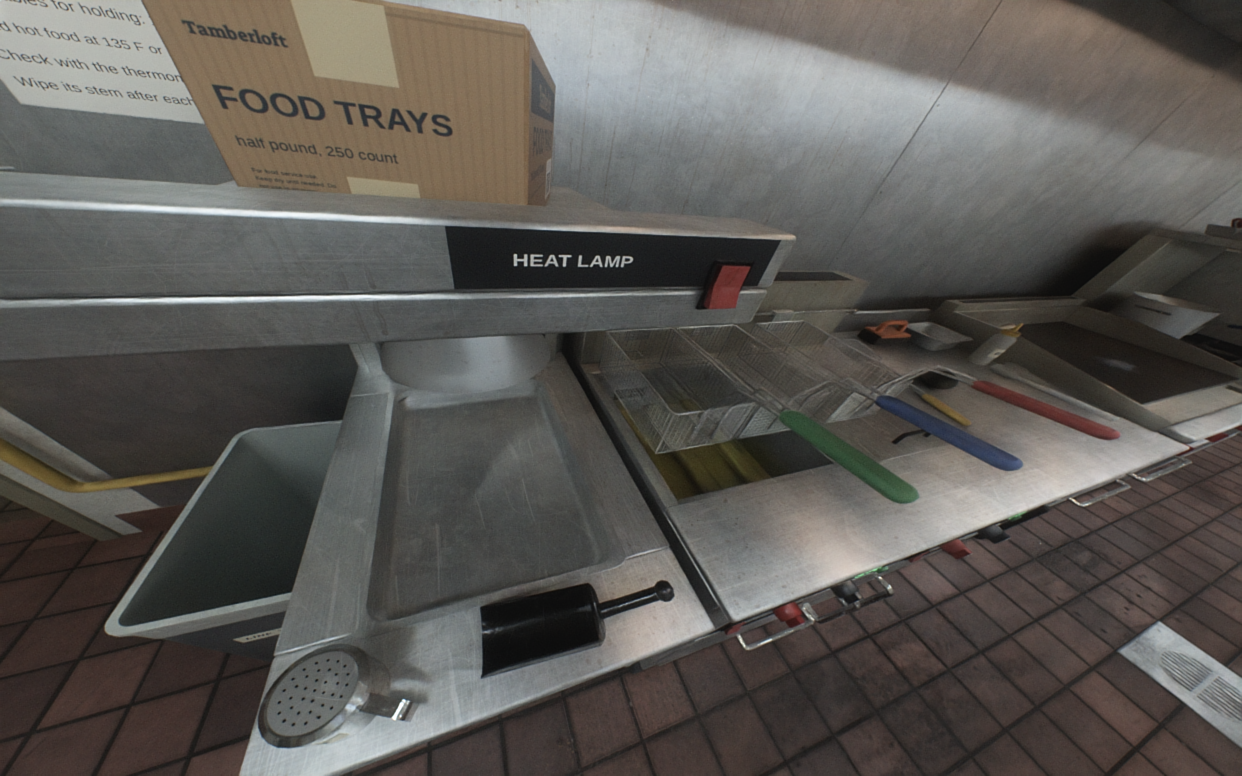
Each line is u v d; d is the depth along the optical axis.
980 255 1.483
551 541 0.588
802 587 0.505
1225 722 1.094
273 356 0.900
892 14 0.761
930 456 0.779
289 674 0.316
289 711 0.297
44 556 1.117
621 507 0.598
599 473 0.654
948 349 1.331
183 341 0.181
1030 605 1.338
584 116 0.729
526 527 0.604
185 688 0.908
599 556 0.571
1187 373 1.359
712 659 1.083
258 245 0.161
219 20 0.207
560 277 0.218
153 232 0.147
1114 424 1.005
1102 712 1.080
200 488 0.761
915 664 1.132
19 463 0.846
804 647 1.138
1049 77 0.980
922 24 0.792
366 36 0.214
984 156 1.112
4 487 0.933
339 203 0.178
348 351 0.951
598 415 0.853
